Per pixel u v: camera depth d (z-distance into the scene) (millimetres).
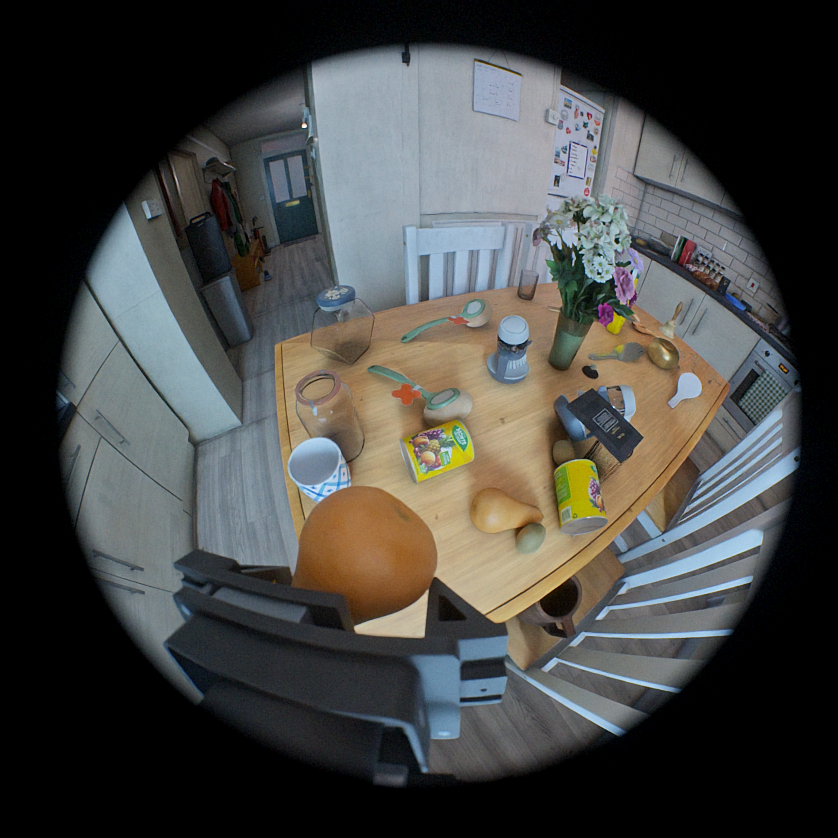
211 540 992
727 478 492
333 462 434
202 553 87
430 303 848
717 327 1104
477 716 583
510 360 556
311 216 4536
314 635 56
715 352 1180
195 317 1078
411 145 795
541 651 454
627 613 781
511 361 564
